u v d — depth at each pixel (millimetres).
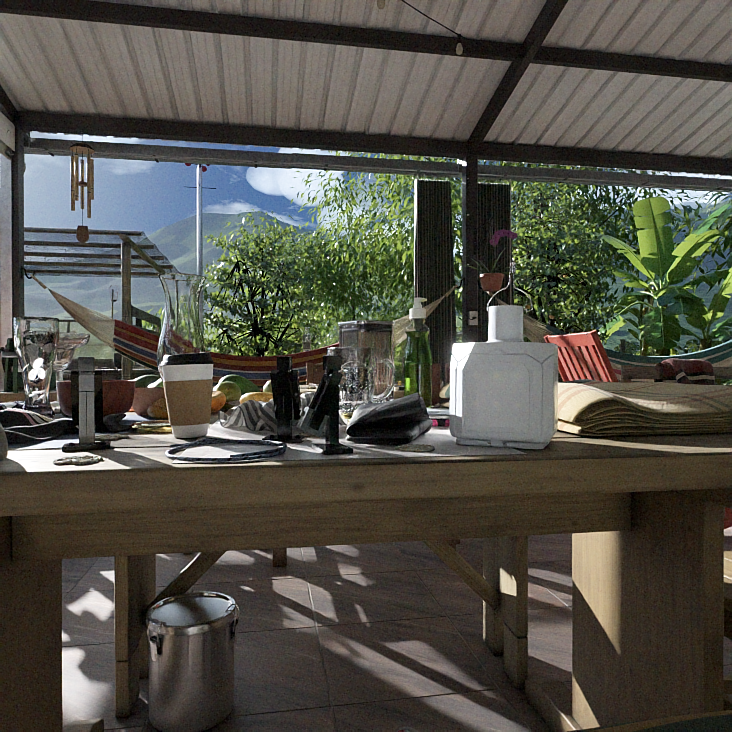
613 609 1124
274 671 1619
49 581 1054
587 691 1219
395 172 5036
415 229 4865
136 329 4349
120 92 4096
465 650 1737
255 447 645
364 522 987
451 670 1623
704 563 887
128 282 5846
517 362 628
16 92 4013
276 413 715
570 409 754
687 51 3892
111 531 923
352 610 2022
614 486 590
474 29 3625
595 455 592
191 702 1333
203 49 3699
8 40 3600
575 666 1268
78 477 510
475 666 1645
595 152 4943
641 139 4859
